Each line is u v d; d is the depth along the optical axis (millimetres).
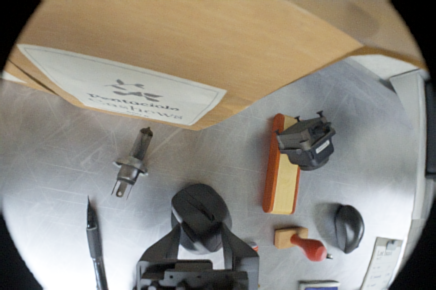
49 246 207
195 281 134
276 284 305
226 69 82
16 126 202
